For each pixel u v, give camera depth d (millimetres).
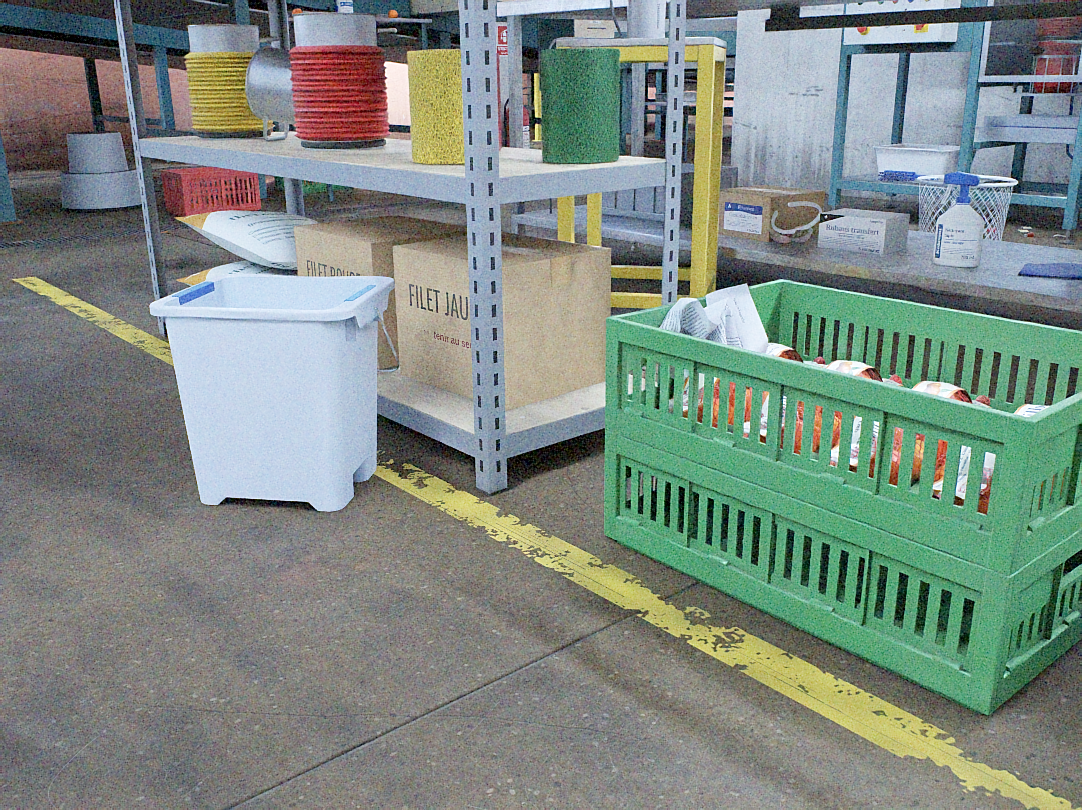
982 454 1025
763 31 5830
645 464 1417
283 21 2766
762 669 1185
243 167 2135
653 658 1211
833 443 1338
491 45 1469
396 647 1240
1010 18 2772
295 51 2045
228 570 1439
